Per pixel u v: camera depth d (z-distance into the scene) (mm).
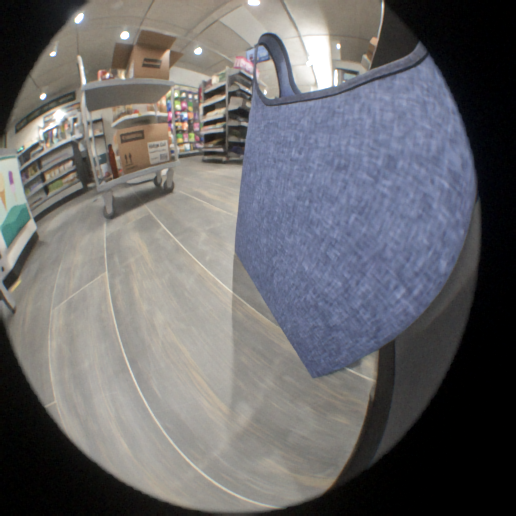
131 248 437
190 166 2010
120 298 270
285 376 169
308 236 164
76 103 1174
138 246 450
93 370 108
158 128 711
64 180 1013
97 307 227
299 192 168
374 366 122
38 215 645
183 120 3046
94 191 1337
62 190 991
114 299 262
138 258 399
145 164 741
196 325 253
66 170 974
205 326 253
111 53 848
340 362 107
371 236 83
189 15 785
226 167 1821
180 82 2653
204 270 382
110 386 104
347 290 109
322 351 140
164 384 148
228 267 394
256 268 318
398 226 57
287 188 188
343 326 110
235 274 374
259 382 166
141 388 128
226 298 312
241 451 68
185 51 1758
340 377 139
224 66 2636
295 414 110
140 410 95
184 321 257
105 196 564
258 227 283
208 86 1681
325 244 138
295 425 94
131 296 283
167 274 360
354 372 135
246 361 198
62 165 911
